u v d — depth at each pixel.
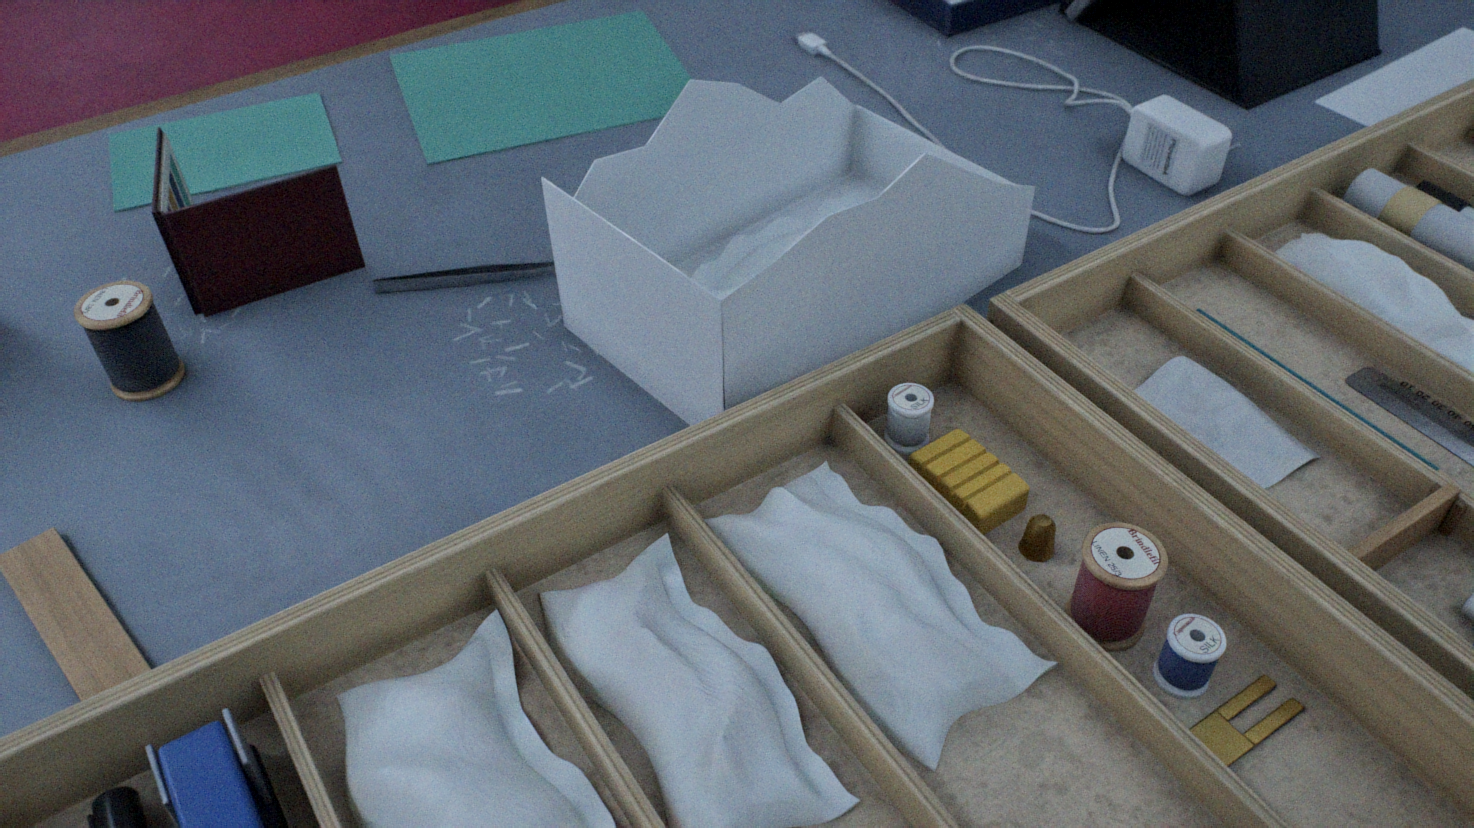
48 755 0.487
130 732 0.504
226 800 0.459
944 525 0.596
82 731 0.490
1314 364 0.705
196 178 0.876
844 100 0.822
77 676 0.556
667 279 0.621
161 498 0.647
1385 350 0.698
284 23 3.024
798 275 0.624
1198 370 0.685
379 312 0.762
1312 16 0.944
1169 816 0.500
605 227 0.645
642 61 0.999
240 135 0.920
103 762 0.506
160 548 0.621
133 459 0.669
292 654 0.530
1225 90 0.945
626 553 0.608
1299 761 0.518
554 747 0.528
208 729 0.486
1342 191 0.826
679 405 0.680
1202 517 0.564
